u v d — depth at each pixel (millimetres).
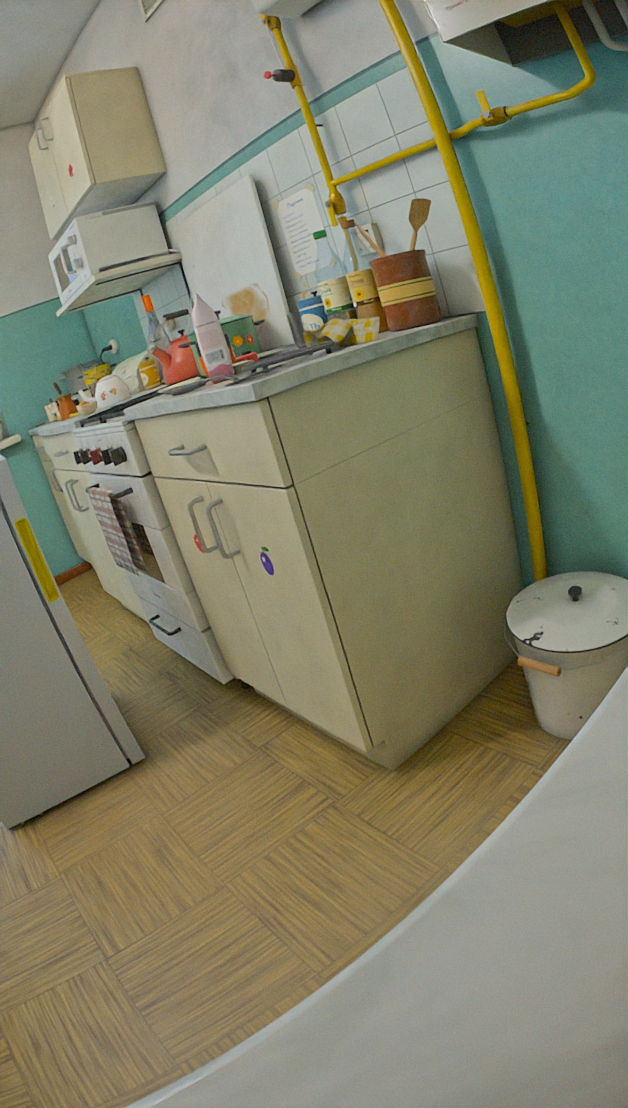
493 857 67
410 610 1153
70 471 2047
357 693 1097
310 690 1209
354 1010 51
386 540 1086
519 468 1200
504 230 1003
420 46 870
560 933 52
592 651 966
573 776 75
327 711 1192
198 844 1129
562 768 78
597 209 829
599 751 78
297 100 1187
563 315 1002
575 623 1016
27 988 781
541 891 59
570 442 1126
